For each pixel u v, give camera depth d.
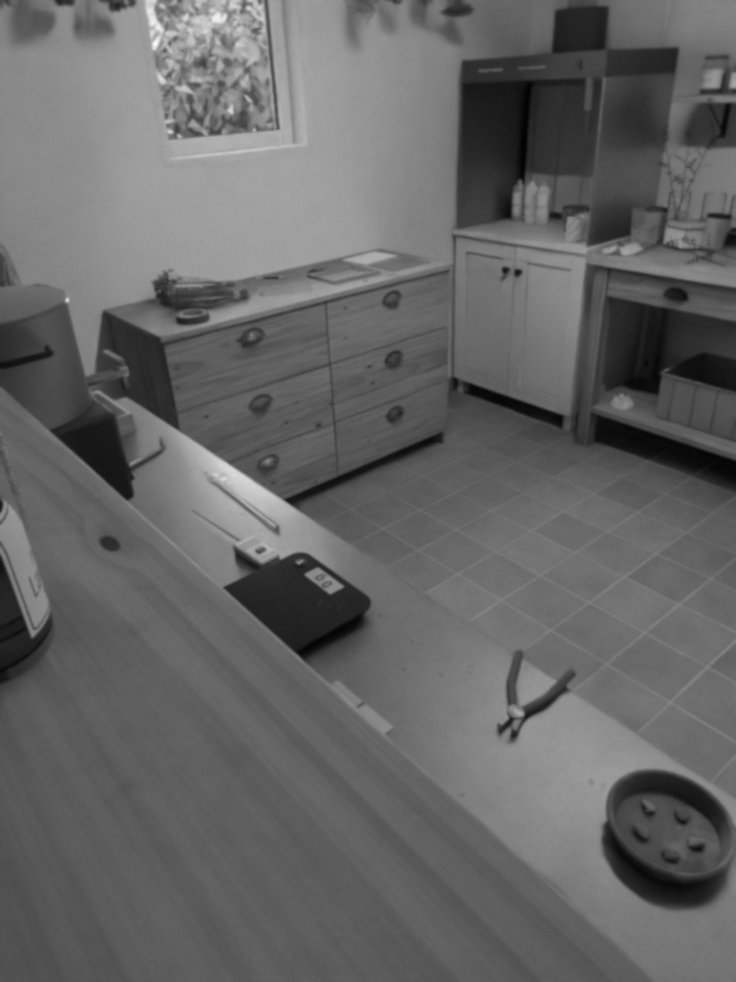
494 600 2.350
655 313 3.291
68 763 0.180
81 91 2.271
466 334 3.690
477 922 0.142
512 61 2.942
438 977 0.133
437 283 2.942
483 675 0.828
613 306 3.250
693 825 0.647
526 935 0.139
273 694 0.197
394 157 3.137
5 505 0.200
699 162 3.000
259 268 2.908
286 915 0.145
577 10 2.894
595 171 2.835
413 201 3.295
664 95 2.943
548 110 3.382
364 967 0.135
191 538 1.112
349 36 2.793
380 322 2.820
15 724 0.192
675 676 2.020
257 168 2.746
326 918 0.144
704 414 2.874
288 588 0.960
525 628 2.224
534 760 0.723
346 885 0.149
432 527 2.749
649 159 3.037
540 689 0.805
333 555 1.053
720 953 0.558
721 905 0.590
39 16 2.130
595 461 3.151
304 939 0.140
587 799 0.681
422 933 0.140
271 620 0.904
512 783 0.700
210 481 1.271
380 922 0.143
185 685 0.202
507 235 3.290
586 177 3.352
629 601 2.313
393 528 2.756
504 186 3.576
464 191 3.415
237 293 2.526
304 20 2.654
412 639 0.887
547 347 3.316
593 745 0.735
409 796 0.167
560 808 0.674
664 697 1.955
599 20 2.915
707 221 2.763
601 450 3.241
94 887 0.152
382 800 0.167
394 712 0.786
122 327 2.497
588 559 2.525
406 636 0.893
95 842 0.161
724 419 2.816
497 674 0.829
